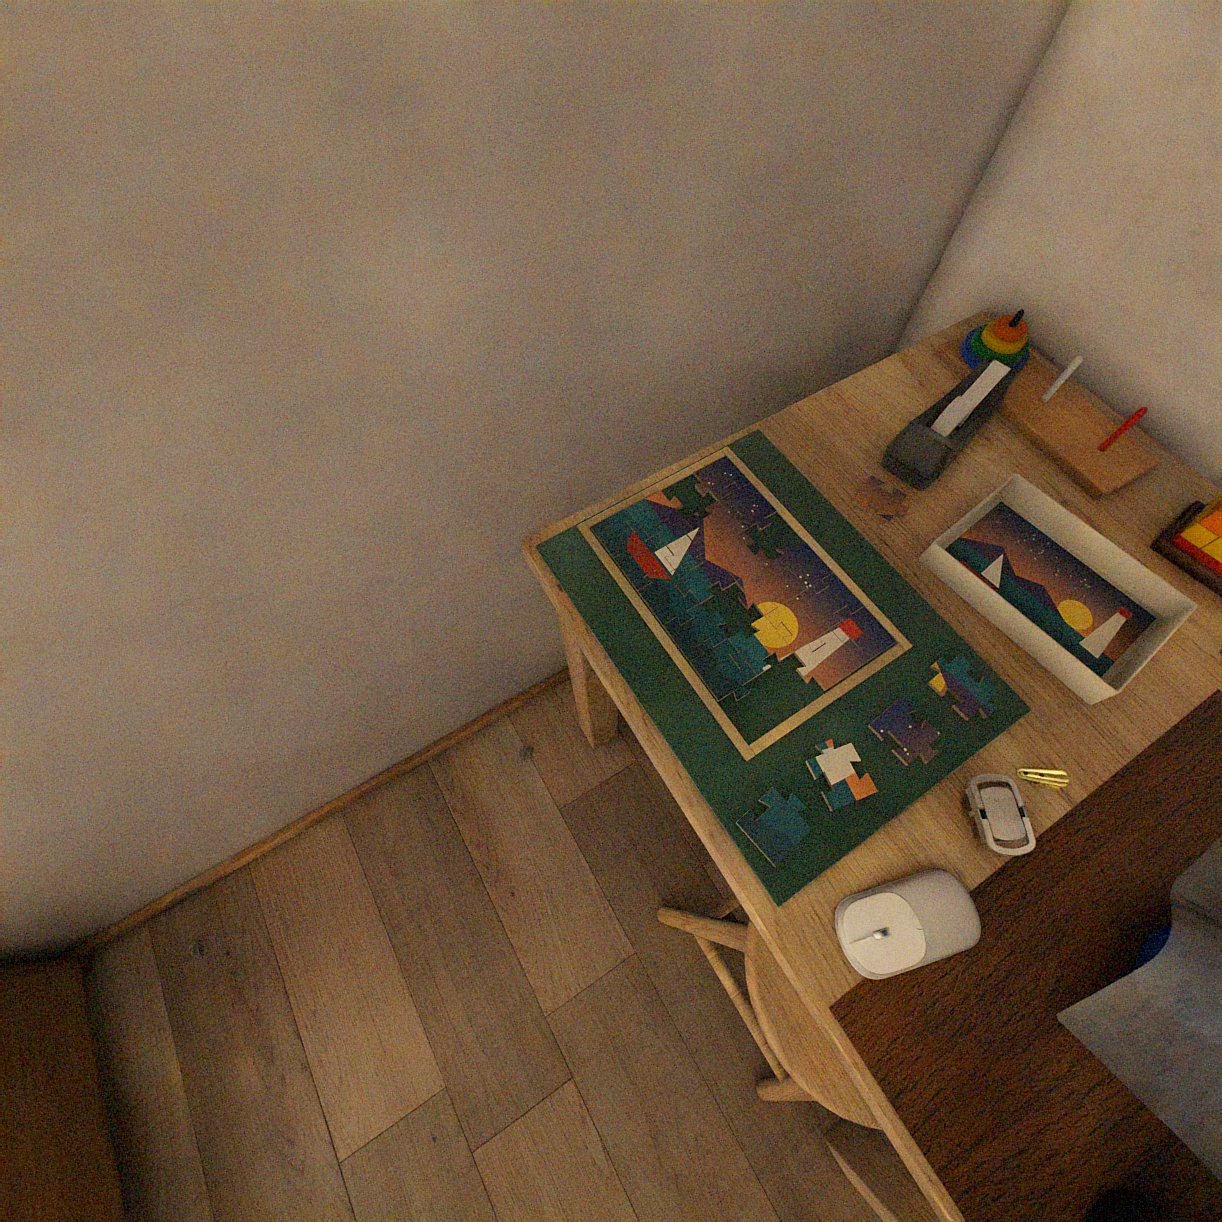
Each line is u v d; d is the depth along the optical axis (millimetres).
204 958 1098
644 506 639
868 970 447
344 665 828
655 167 493
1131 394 711
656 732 540
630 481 853
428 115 381
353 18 327
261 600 641
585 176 467
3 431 391
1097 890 481
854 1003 447
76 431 414
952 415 632
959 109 627
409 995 1071
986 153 707
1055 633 580
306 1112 997
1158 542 617
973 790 499
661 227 542
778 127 526
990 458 681
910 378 739
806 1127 987
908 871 488
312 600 686
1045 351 772
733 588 600
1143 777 521
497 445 650
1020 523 638
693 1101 1003
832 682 550
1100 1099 421
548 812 1211
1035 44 613
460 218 441
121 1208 918
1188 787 517
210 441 472
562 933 1115
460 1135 984
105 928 1084
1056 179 675
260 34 313
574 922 1123
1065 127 646
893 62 538
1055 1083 425
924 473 637
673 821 1203
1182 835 499
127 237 348
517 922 1123
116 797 782
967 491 661
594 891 1146
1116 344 700
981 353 715
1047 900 478
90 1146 922
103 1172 920
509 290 510
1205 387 647
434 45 355
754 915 476
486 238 463
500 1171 963
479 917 1127
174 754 777
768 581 598
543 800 1222
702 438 867
